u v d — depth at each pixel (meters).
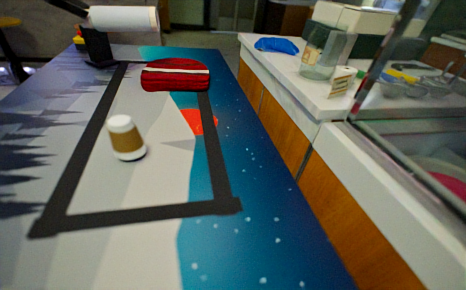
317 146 0.602
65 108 0.637
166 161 0.508
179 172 0.485
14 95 0.664
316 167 0.619
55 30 2.151
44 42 2.198
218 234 0.380
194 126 0.633
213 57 1.164
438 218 0.359
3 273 0.299
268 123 0.926
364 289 0.481
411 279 0.377
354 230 0.496
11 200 0.388
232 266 0.340
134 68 0.932
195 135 0.599
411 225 0.367
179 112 0.685
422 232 0.350
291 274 0.340
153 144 0.551
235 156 0.548
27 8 1.991
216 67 1.045
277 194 0.465
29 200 0.392
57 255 0.326
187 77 0.796
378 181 0.422
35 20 2.064
